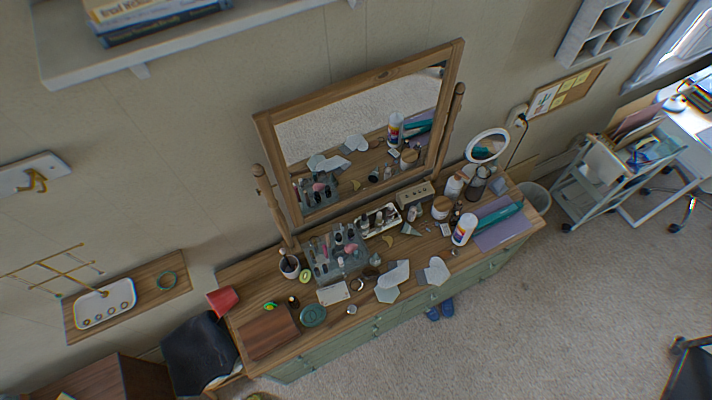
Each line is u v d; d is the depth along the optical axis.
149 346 2.055
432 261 1.693
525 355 2.278
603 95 2.205
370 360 2.270
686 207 2.737
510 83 1.618
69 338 1.303
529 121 1.976
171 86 0.909
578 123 2.380
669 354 2.275
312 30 0.965
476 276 2.167
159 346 2.097
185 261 1.549
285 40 0.952
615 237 2.631
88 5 0.557
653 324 2.357
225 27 0.642
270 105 1.099
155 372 1.998
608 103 2.345
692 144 2.084
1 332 1.360
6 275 1.065
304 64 1.038
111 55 0.603
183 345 1.834
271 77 1.022
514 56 1.472
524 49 1.466
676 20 1.861
